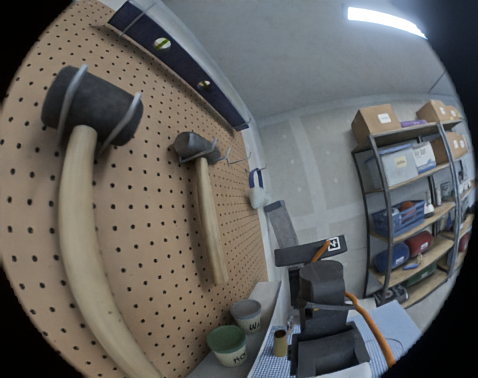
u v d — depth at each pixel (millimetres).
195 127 337
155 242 172
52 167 65
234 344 134
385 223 718
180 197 243
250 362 119
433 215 387
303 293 125
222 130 501
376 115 739
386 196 652
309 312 105
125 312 90
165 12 277
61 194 53
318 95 1188
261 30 533
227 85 867
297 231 1335
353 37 406
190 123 320
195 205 276
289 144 1457
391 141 857
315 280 116
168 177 226
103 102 75
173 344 113
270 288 406
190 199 266
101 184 120
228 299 280
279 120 1523
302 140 1399
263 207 891
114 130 89
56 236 58
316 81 986
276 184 1479
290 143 1453
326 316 87
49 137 59
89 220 70
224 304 260
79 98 54
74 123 62
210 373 94
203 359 131
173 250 196
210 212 240
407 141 792
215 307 230
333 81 949
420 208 490
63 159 77
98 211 111
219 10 379
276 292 371
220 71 807
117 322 52
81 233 60
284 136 1486
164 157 226
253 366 105
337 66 753
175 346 113
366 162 984
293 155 1430
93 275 56
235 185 492
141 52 178
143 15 94
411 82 482
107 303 55
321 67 806
